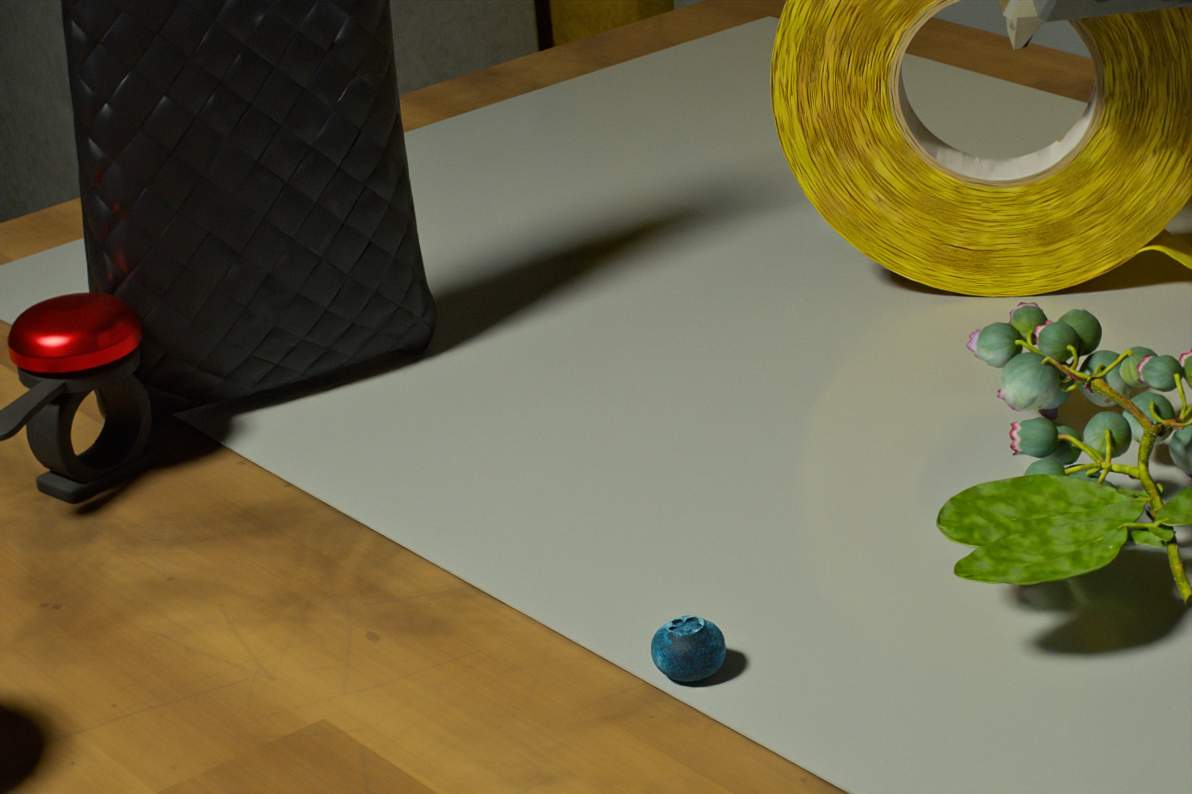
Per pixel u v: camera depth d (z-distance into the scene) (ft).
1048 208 2.509
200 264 2.366
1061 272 2.533
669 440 2.334
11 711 2.018
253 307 2.402
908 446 2.286
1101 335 2.292
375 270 2.452
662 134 3.035
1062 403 2.285
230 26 2.314
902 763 1.851
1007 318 2.506
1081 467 2.091
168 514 2.294
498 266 2.722
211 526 2.268
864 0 2.453
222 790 1.897
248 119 2.344
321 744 1.943
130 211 2.334
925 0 2.444
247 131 2.347
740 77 3.192
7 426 2.221
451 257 2.754
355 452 2.363
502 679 2.005
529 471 2.302
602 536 2.186
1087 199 2.500
